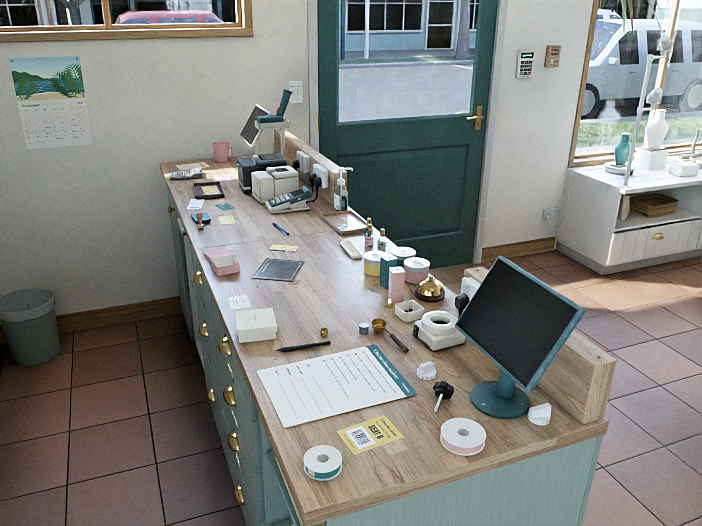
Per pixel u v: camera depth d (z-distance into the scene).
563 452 1.192
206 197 2.494
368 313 1.610
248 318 1.504
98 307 3.302
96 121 2.936
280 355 1.421
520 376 1.114
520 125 3.863
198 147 3.167
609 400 2.759
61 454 2.409
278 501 1.640
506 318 1.194
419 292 1.678
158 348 3.141
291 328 1.536
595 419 1.203
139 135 3.035
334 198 2.354
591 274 4.008
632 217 4.048
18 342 2.902
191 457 2.402
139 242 3.247
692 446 2.471
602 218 3.889
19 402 2.714
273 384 1.310
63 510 2.146
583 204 4.033
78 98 2.866
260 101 3.194
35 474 2.306
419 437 1.160
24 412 2.649
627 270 4.069
